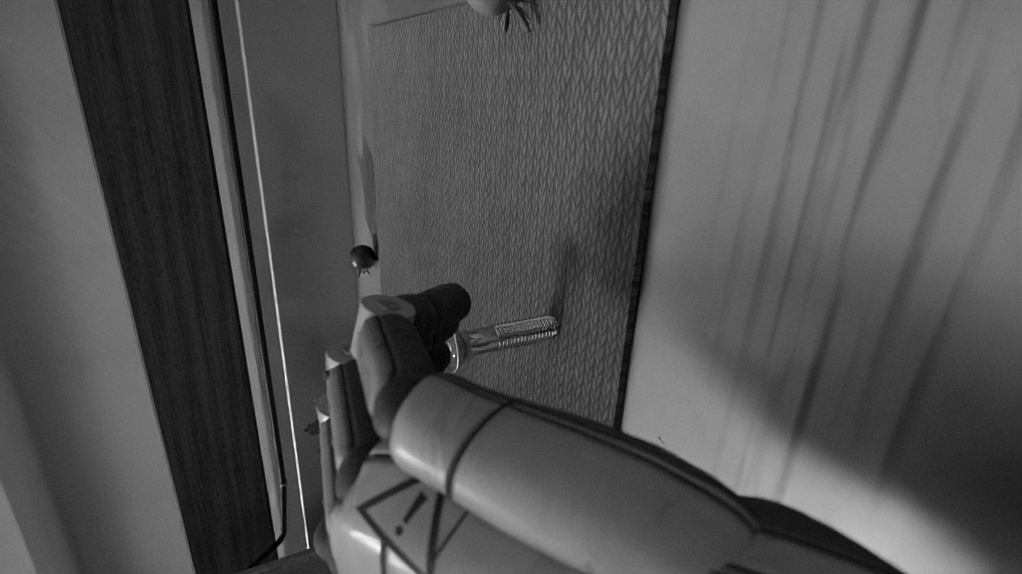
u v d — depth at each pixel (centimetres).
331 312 69.1
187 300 65.3
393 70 40.8
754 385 15.1
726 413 16.2
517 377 28.3
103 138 56.2
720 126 15.0
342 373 13.5
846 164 12.0
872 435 12.3
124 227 59.7
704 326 16.5
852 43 11.6
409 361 10.7
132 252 60.9
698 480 8.4
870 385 12.2
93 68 53.9
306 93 59.0
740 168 14.6
